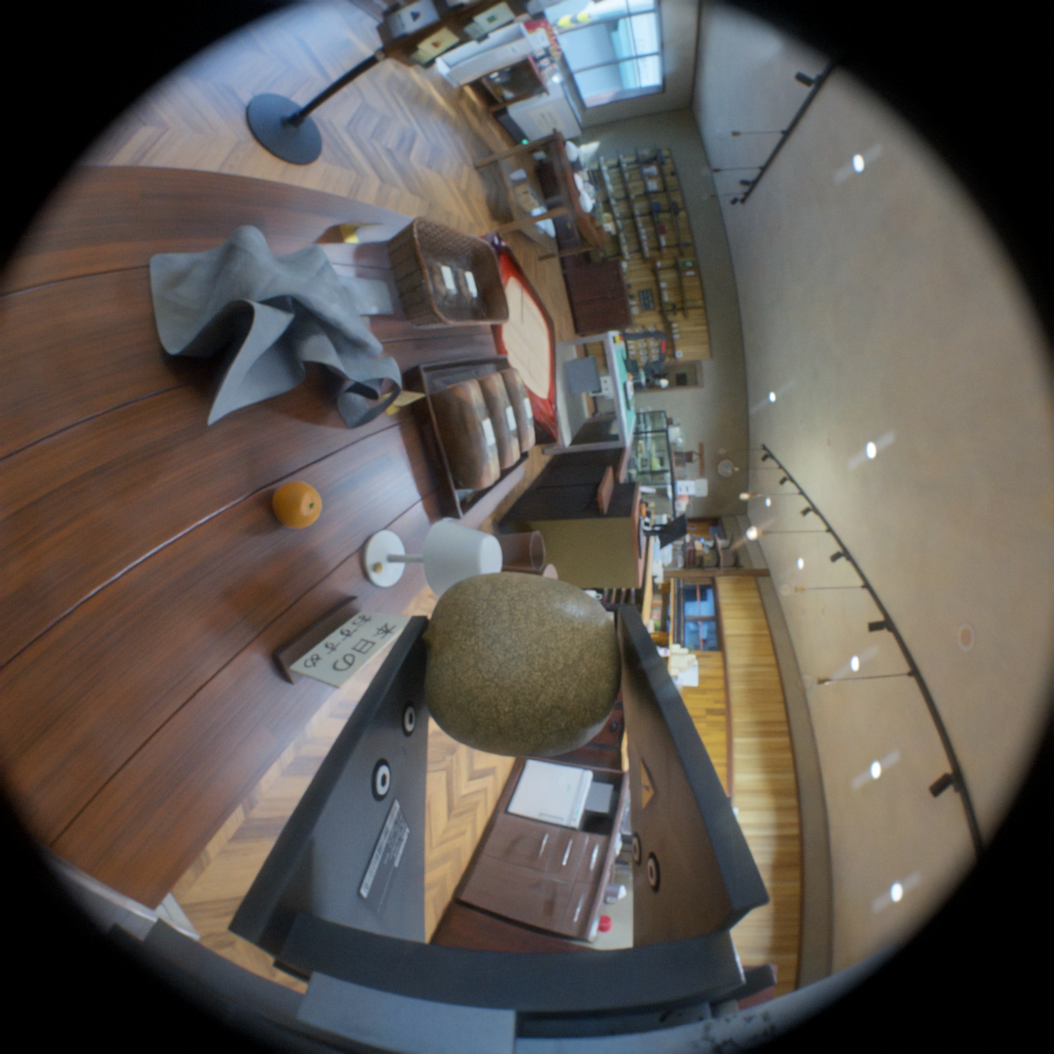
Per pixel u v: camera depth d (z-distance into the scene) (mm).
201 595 262
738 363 4618
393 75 1205
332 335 392
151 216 168
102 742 156
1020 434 490
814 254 1716
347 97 984
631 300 4742
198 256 219
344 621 405
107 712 166
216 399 221
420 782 75
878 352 1339
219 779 244
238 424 298
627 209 4035
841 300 1580
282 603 344
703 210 3672
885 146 581
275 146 766
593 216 2622
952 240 523
